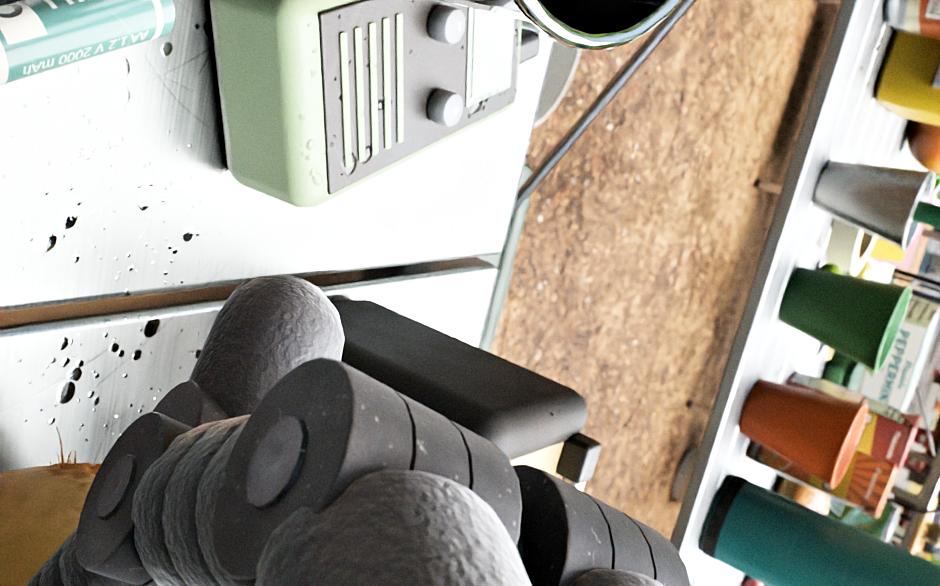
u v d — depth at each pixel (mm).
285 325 162
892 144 983
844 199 755
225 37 246
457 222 384
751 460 895
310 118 246
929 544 3148
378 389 96
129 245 254
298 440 94
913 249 1115
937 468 2965
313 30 235
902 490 3027
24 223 227
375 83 258
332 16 237
